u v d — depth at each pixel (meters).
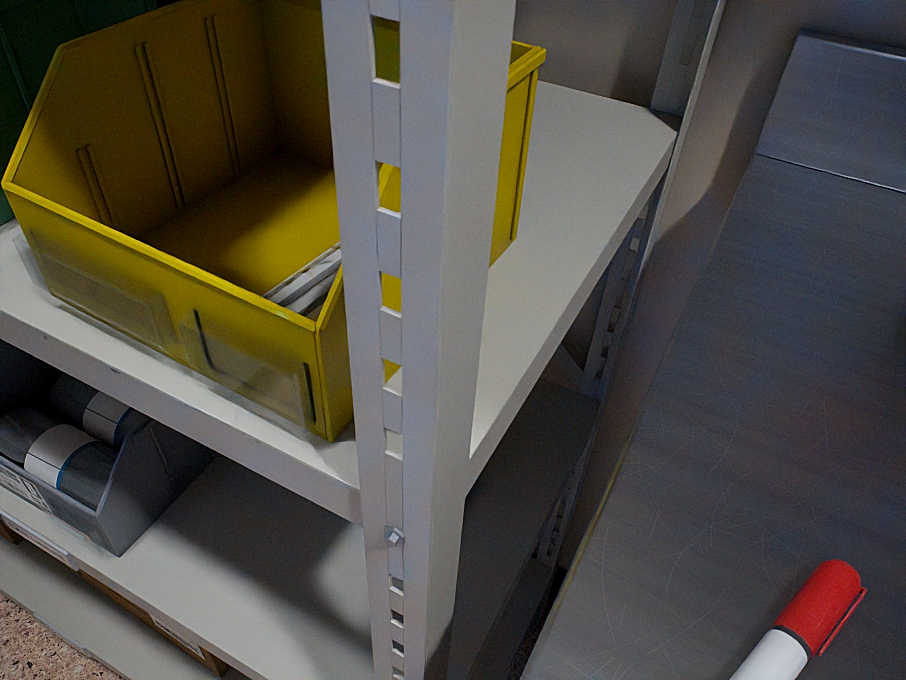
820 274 0.478
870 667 0.286
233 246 0.436
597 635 0.291
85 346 0.373
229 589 0.662
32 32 0.423
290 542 0.700
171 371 0.362
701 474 0.353
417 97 0.171
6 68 0.416
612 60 0.632
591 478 1.002
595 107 0.607
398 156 0.185
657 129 0.582
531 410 0.839
